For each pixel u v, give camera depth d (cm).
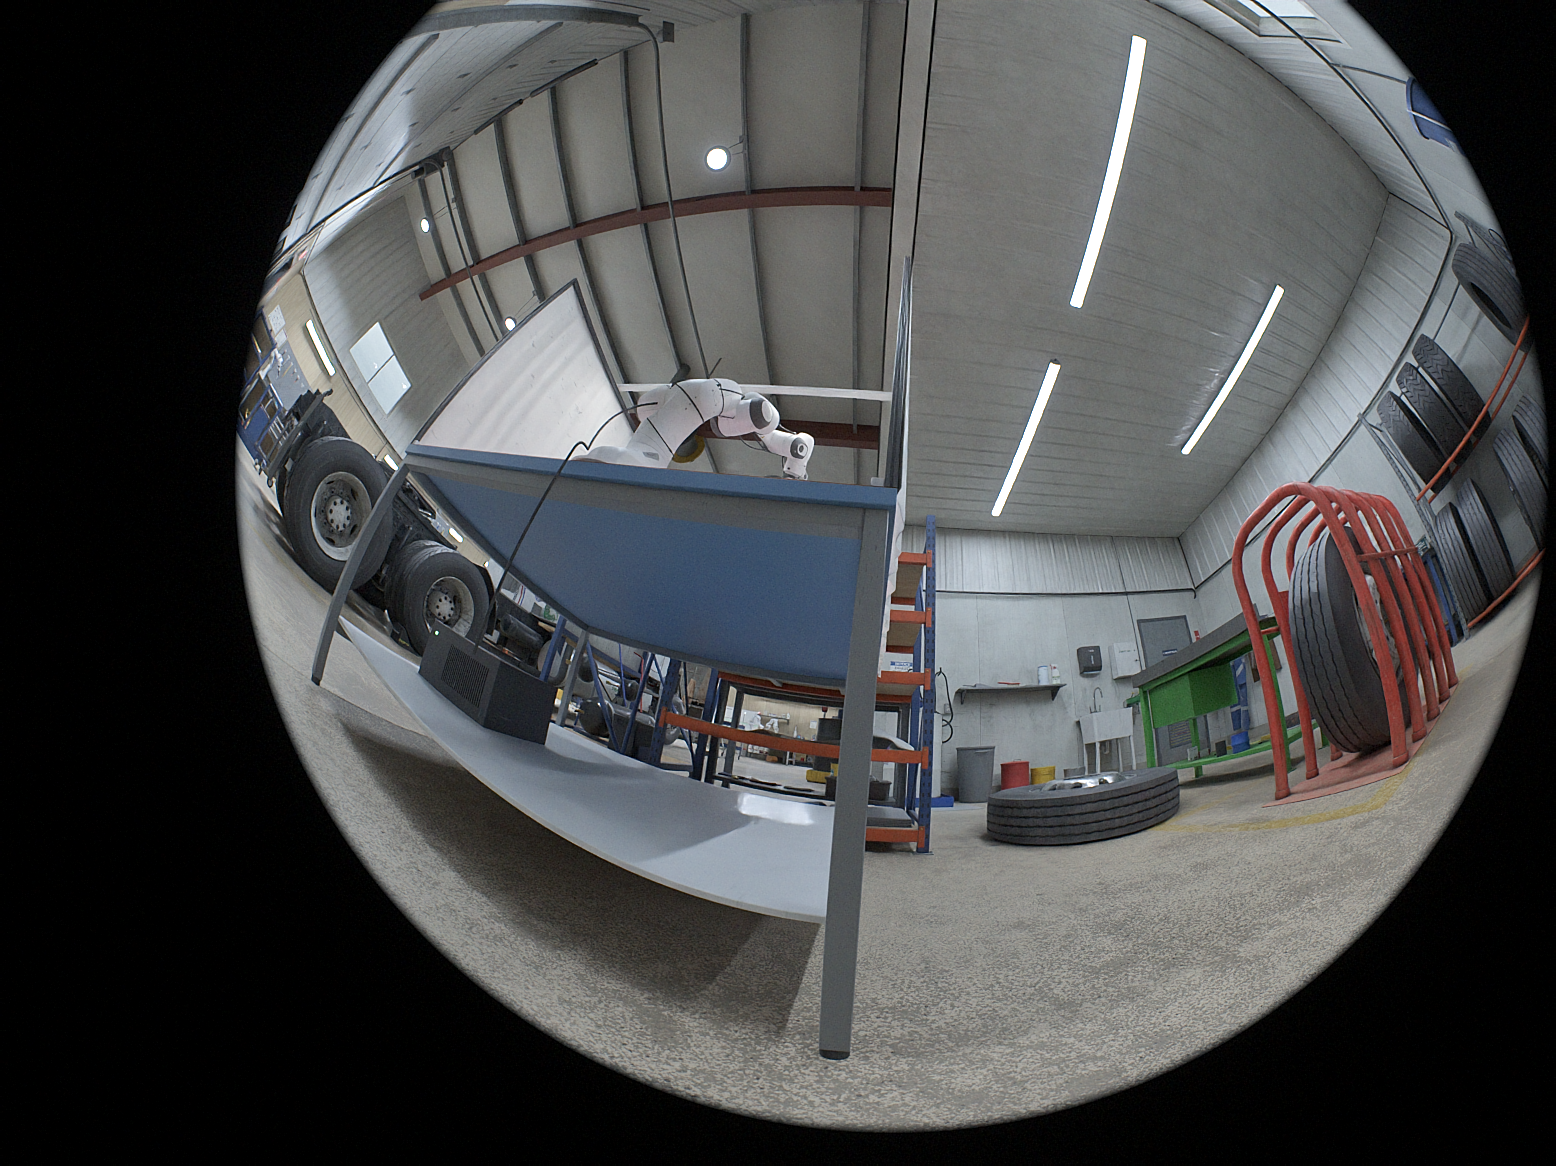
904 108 194.3
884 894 69.5
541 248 361.2
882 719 391.8
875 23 225.4
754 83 276.5
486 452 58.4
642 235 398.6
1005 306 313.2
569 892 26.0
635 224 364.5
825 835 67.4
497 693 54.5
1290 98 97.1
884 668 432.0
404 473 54.7
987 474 476.8
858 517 56.7
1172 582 516.3
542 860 31.2
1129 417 391.4
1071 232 255.0
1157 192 212.7
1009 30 139.7
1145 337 315.7
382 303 253.3
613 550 78.1
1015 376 367.4
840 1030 11.2
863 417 657.1
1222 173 181.0
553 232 376.6
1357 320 204.3
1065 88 167.7
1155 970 15.2
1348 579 81.1
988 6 126.6
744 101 283.1
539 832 42.0
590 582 99.1
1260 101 115.9
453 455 56.9
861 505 57.6
